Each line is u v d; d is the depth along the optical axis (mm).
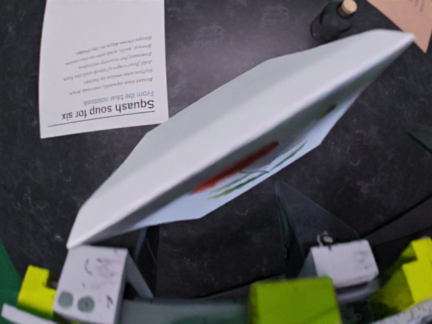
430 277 59
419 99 319
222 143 56
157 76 332
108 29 326
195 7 320
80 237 56
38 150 355
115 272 74
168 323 65
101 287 70
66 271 73
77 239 56
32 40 332
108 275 73
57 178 358
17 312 59
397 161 333
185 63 330
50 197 363
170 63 331
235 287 367
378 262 318
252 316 57
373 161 335
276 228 353
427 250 68
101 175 354
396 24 304
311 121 93
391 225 319
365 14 307
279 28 319
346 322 80
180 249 362
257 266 361
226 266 363
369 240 323
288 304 57
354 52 59
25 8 324
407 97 320
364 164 336
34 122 349
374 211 344
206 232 357
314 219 107
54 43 331
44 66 336
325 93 54
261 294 60
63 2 321
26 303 69
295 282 62
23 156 357
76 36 328
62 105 342
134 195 59
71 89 339
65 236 371
